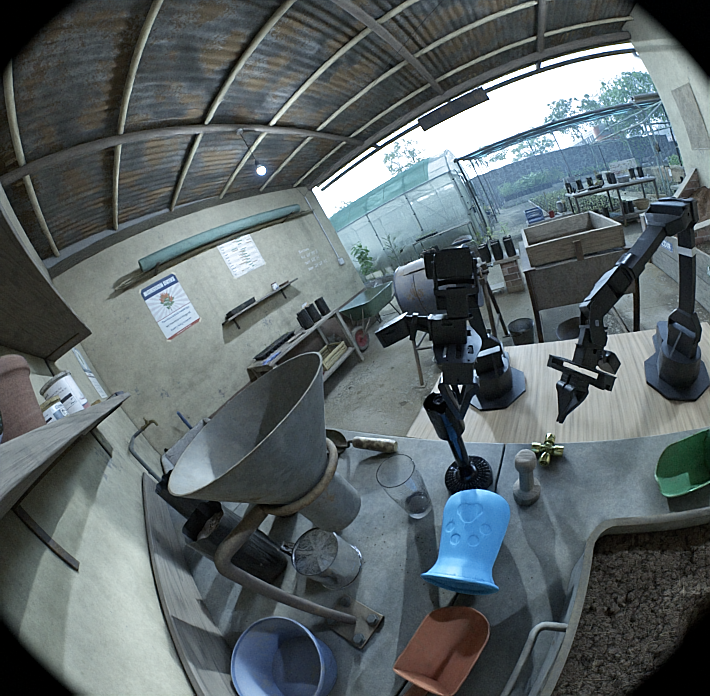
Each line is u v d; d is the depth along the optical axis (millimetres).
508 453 428
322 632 255
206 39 562
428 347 2052
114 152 928
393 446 591
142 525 501
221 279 2560
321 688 129
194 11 341
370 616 257
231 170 2180
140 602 206
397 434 1782
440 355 285
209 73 824
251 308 2806
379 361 3009
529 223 3633
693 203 129
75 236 1289
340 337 3796
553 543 233
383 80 1581
